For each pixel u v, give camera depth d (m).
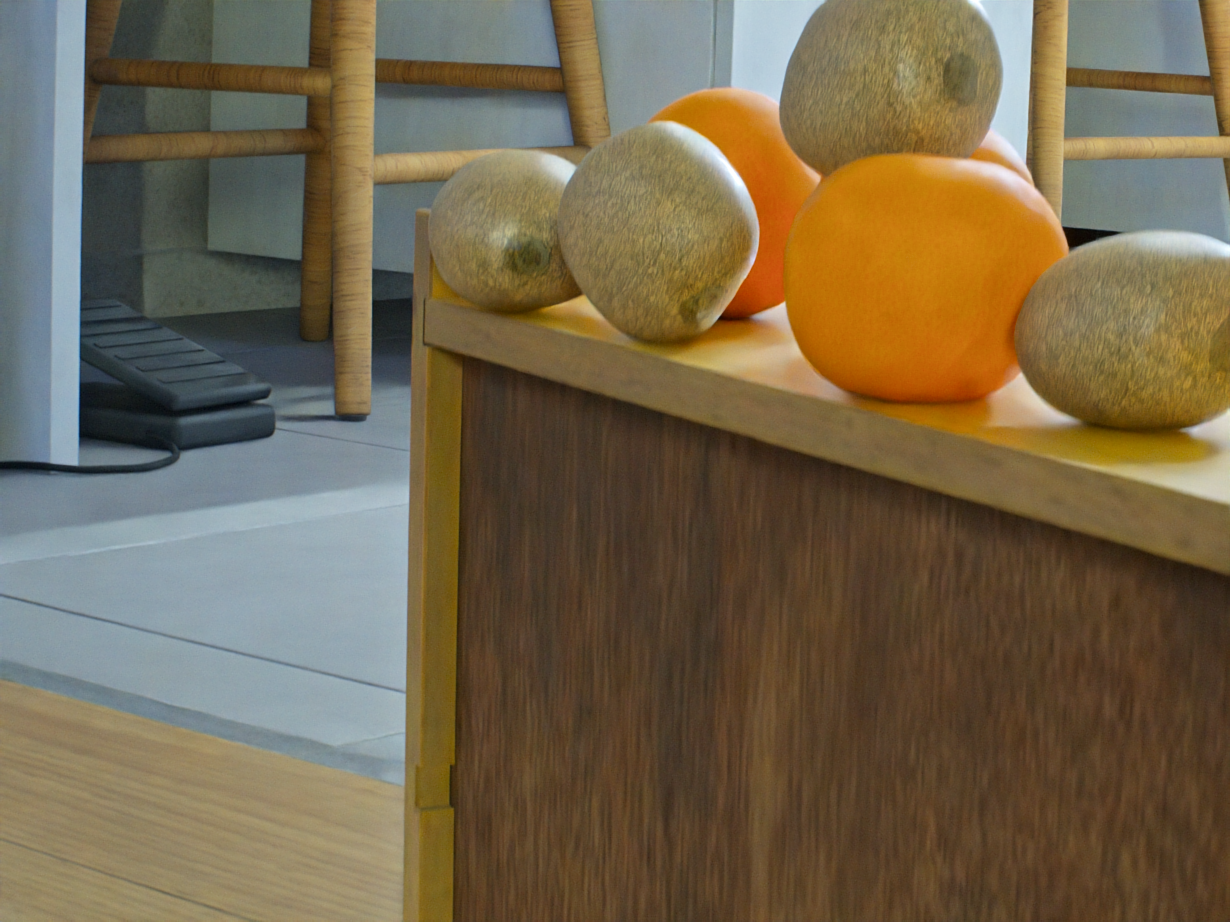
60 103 1.815
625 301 0.718
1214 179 3.332
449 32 2.534
